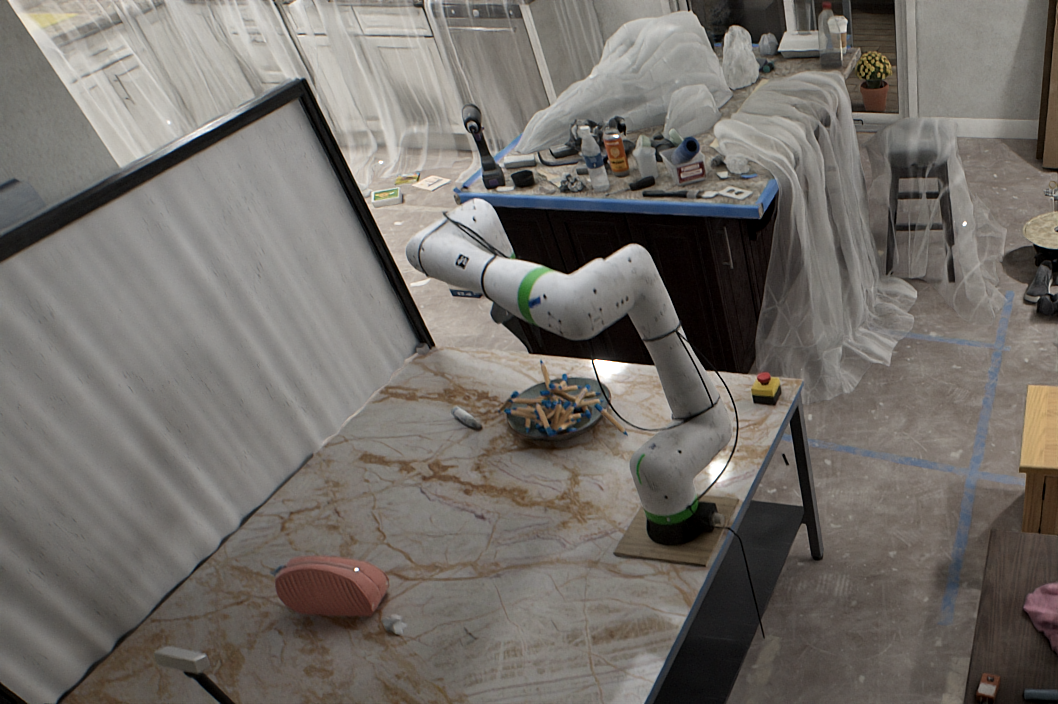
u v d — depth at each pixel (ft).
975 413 12.536
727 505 7.654
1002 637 6.562
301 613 6.955
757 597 9.274
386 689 6.462
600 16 18.728
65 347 6.241
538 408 8.231
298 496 7.966
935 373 13.235
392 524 7.672
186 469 7.189
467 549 7.430
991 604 6.785
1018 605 6.769
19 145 6.157
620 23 18.763
